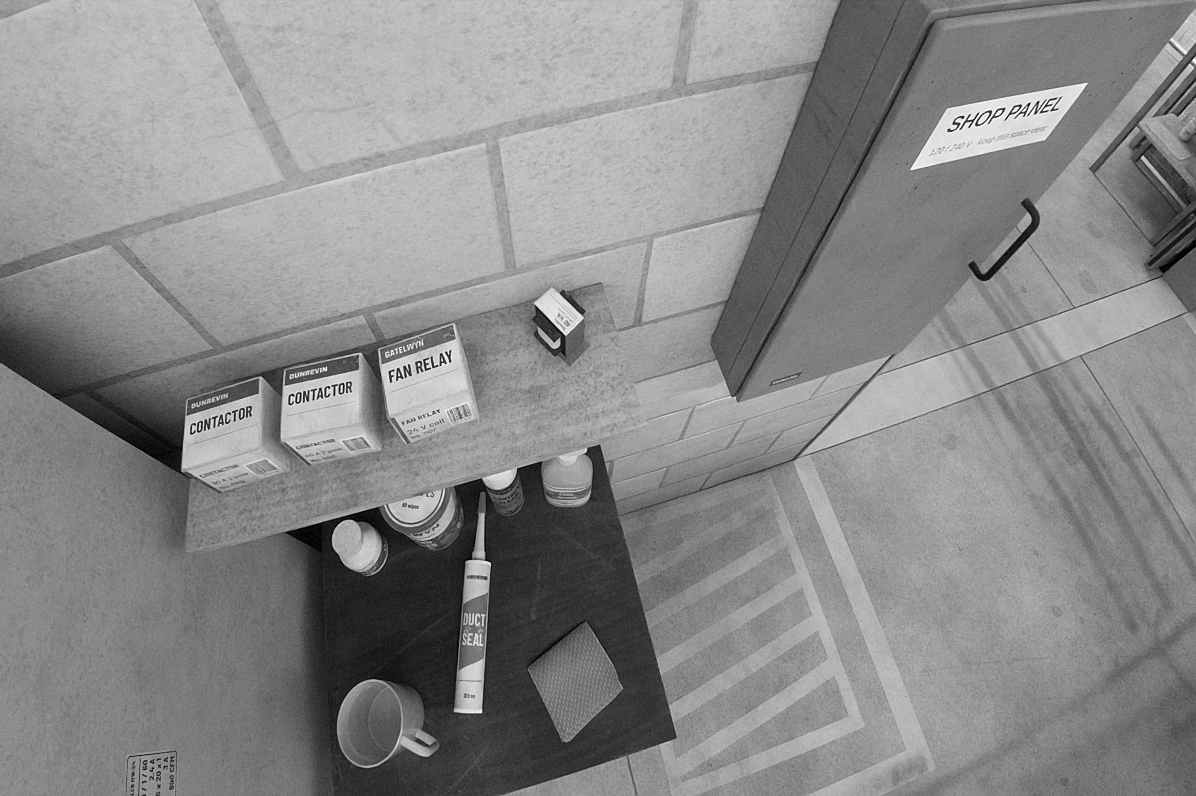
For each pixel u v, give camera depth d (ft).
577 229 2.120
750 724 5.183
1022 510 5.950
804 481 6.310
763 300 2.459
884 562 5.816
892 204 1.815
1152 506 5.811
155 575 1.982
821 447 6.492
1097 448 6.218
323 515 1.998
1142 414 6.374
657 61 1.606
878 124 1.538
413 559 3.216
